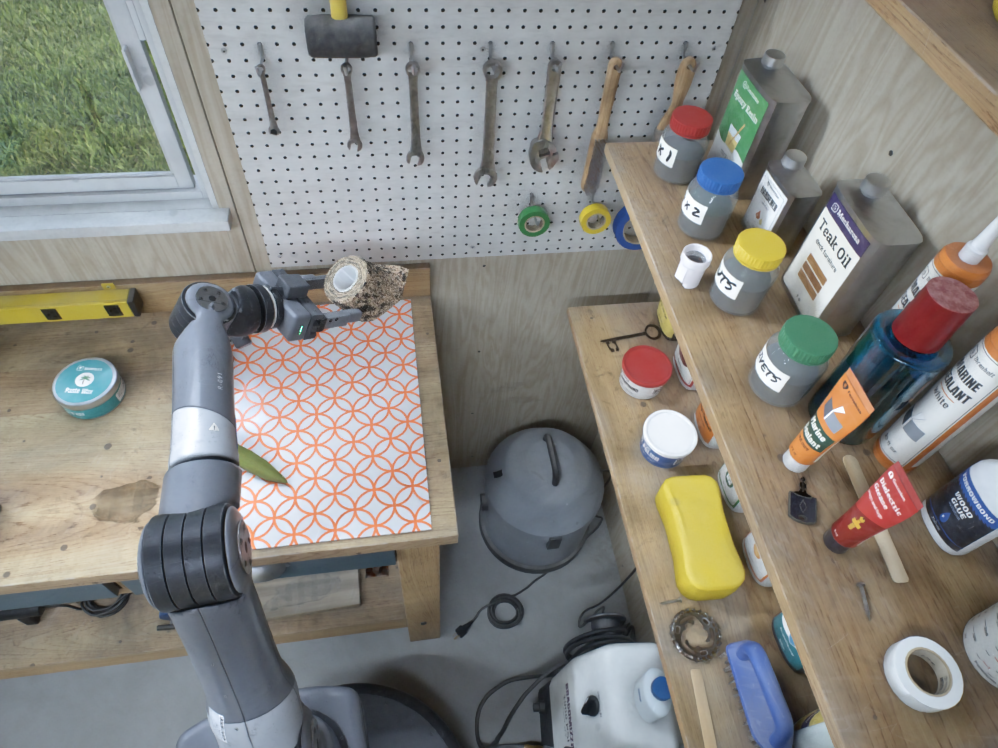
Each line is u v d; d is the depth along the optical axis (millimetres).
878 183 762
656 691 1283
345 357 1382
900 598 666
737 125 984
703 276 921
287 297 931
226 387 794
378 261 1391
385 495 1205
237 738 763
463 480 2231
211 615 662
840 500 728
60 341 1357
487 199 1300
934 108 747
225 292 865
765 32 1063
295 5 955
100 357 1341
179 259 1336
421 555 1364
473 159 1218
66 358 1333
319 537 1149
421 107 1117
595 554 2111
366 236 1330
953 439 757
